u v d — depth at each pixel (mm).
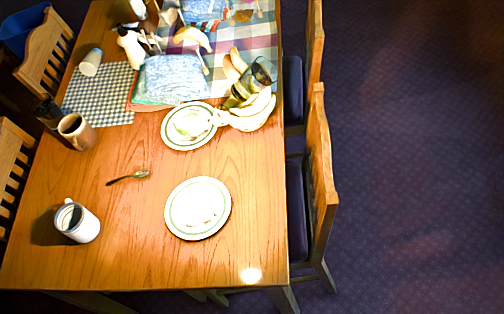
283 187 1026
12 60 2663
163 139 1161
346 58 2215
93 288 974
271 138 1115
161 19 1457
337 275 1604
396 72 2098
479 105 1900
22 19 2481
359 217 1716
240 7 1446
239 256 950
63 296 1201
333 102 2070
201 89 1238
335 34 2330
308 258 1244
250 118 1075
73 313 1718
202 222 1001
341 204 1762
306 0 2539
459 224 1620
